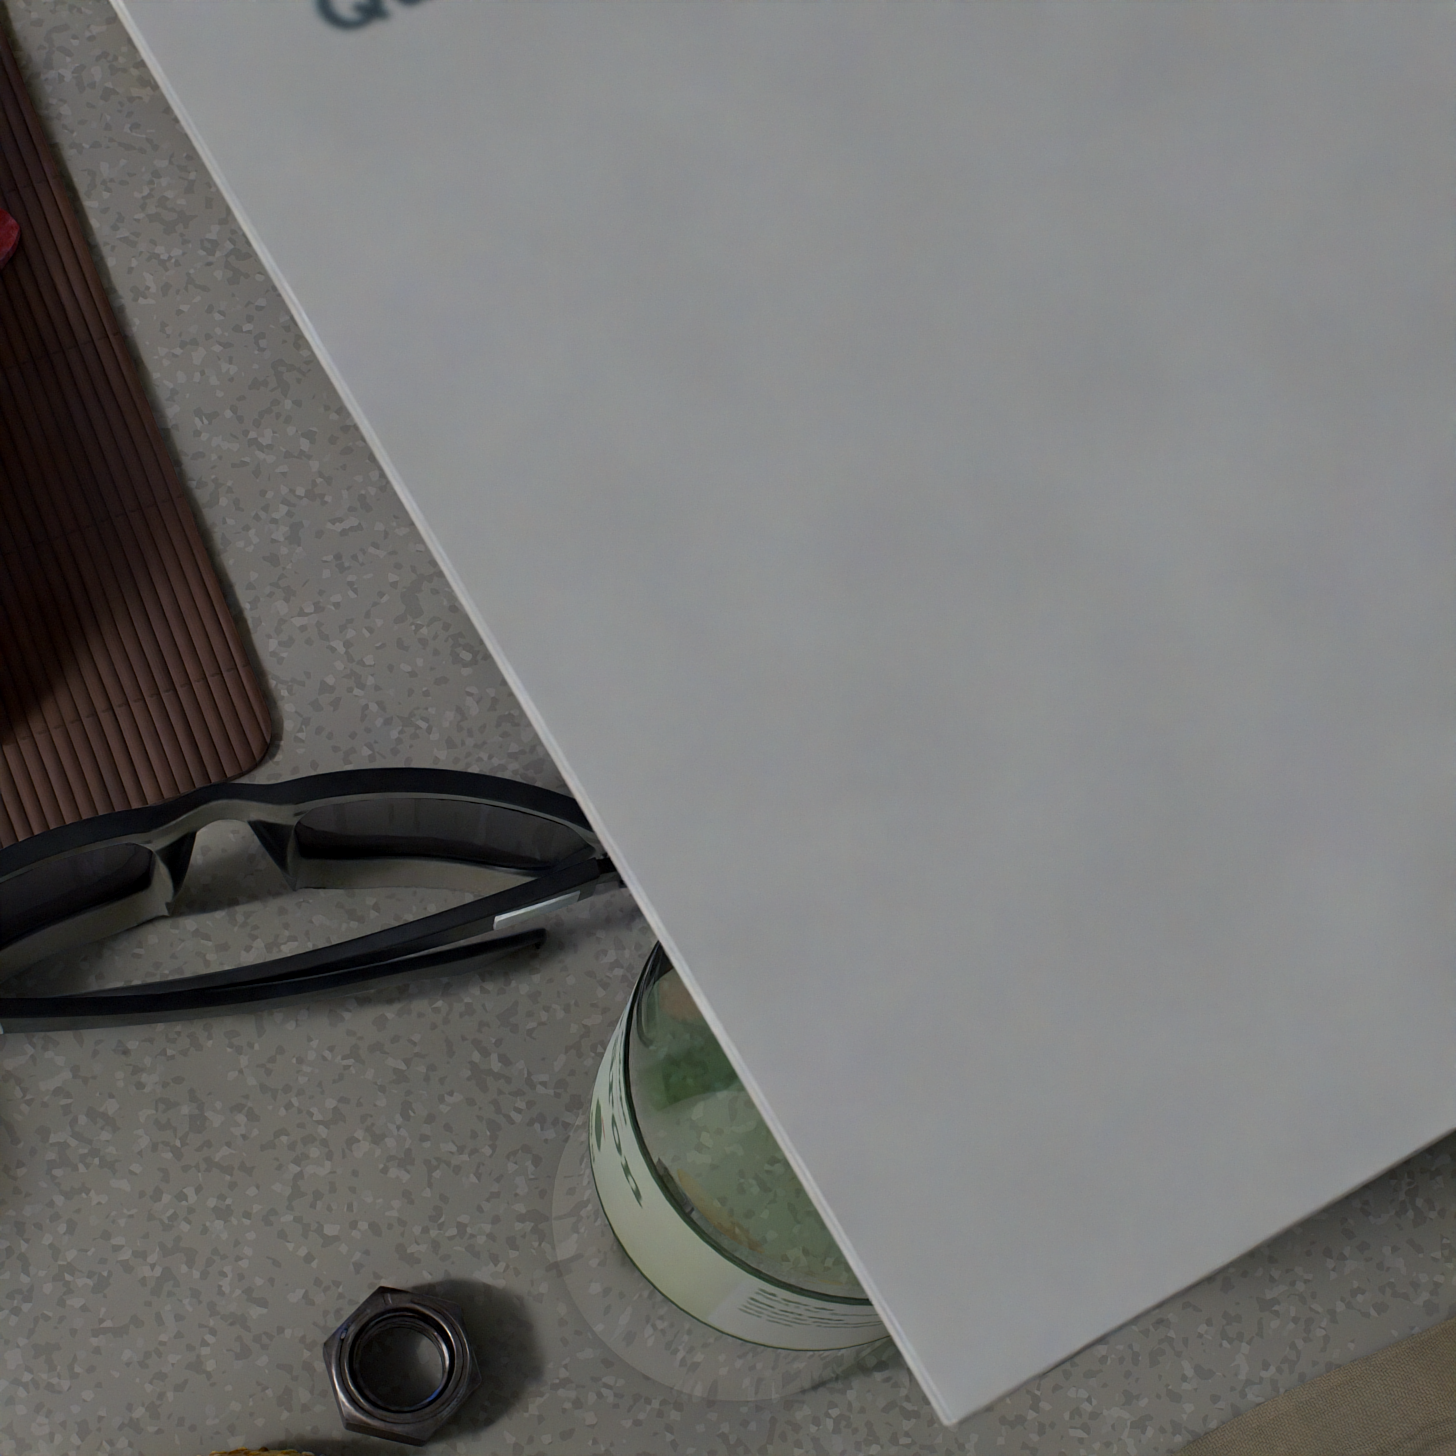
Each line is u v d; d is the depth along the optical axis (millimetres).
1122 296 200
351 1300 540
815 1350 466
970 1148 181
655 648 188
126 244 598
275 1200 544
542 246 196
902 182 201
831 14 204
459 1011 559
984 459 195
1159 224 202
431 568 585
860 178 200
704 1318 462
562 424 192
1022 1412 550
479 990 561
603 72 200
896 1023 183
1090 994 185
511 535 189
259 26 198
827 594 191
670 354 195
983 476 195
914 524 193
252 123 196
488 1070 557
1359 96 207
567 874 525
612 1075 438
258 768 568
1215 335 200
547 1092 557
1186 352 200
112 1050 549
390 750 573
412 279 194
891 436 195
